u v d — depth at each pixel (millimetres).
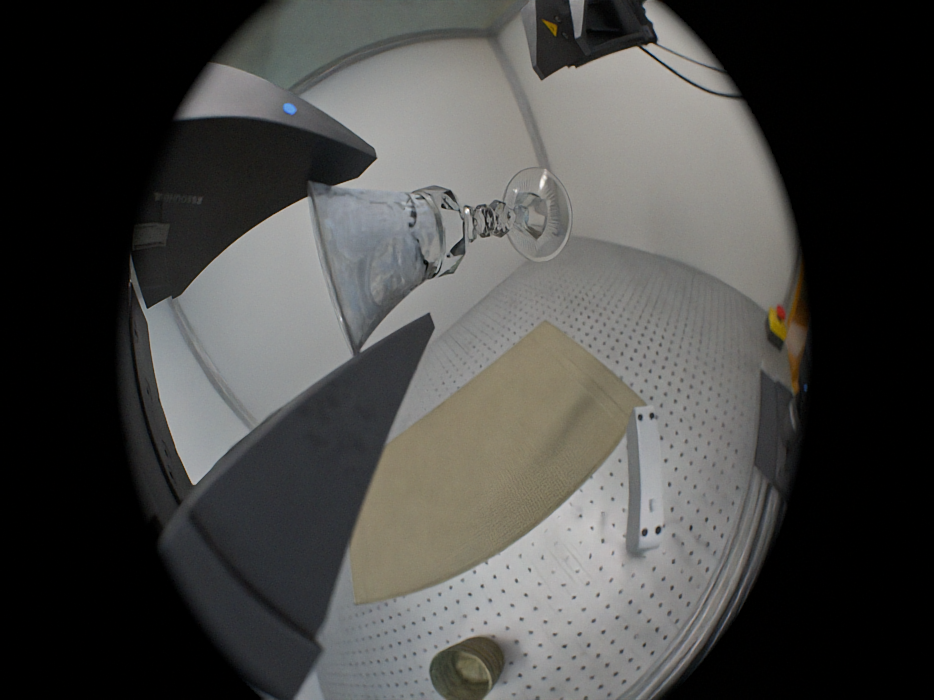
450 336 686
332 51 402
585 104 341
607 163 431
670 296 341
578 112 383
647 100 167
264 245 336
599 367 358
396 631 179
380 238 51
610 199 509
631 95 198
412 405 554
